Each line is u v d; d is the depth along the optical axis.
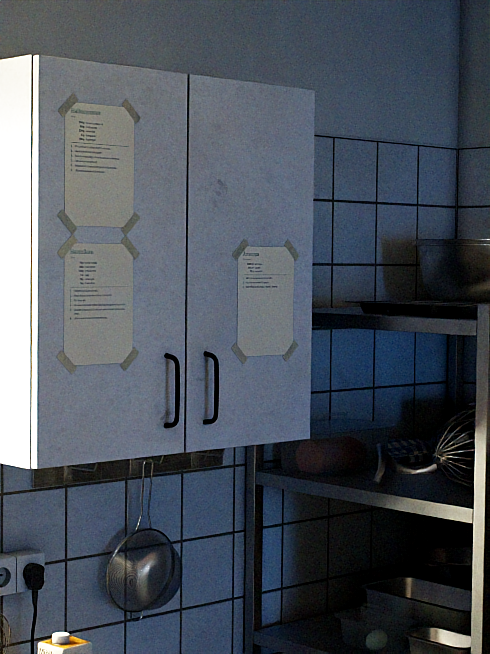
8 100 2.418
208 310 2.631
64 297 2.408
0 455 2.464
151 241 2.532
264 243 2.720
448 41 3.582
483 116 3.560
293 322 2.783
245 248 2.686
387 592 3.223
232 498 3.144
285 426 2.780
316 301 3.297
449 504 2.735
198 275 2.610
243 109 2.668
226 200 2.649
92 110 2.430
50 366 2.395
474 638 2.695
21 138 2.391
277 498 3.239
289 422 2.787
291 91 2.751
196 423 2.623
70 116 2.399
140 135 2.504
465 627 2.958
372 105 3.401
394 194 3.465
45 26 2.756
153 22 2.936
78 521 2.860
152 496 2.988
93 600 2.894
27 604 2.784
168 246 2.559
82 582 2.873
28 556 2.724
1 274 2.447
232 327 2.673
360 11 3.358
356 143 3.365
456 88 3.612
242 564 3.173
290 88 2.749
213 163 2.623
